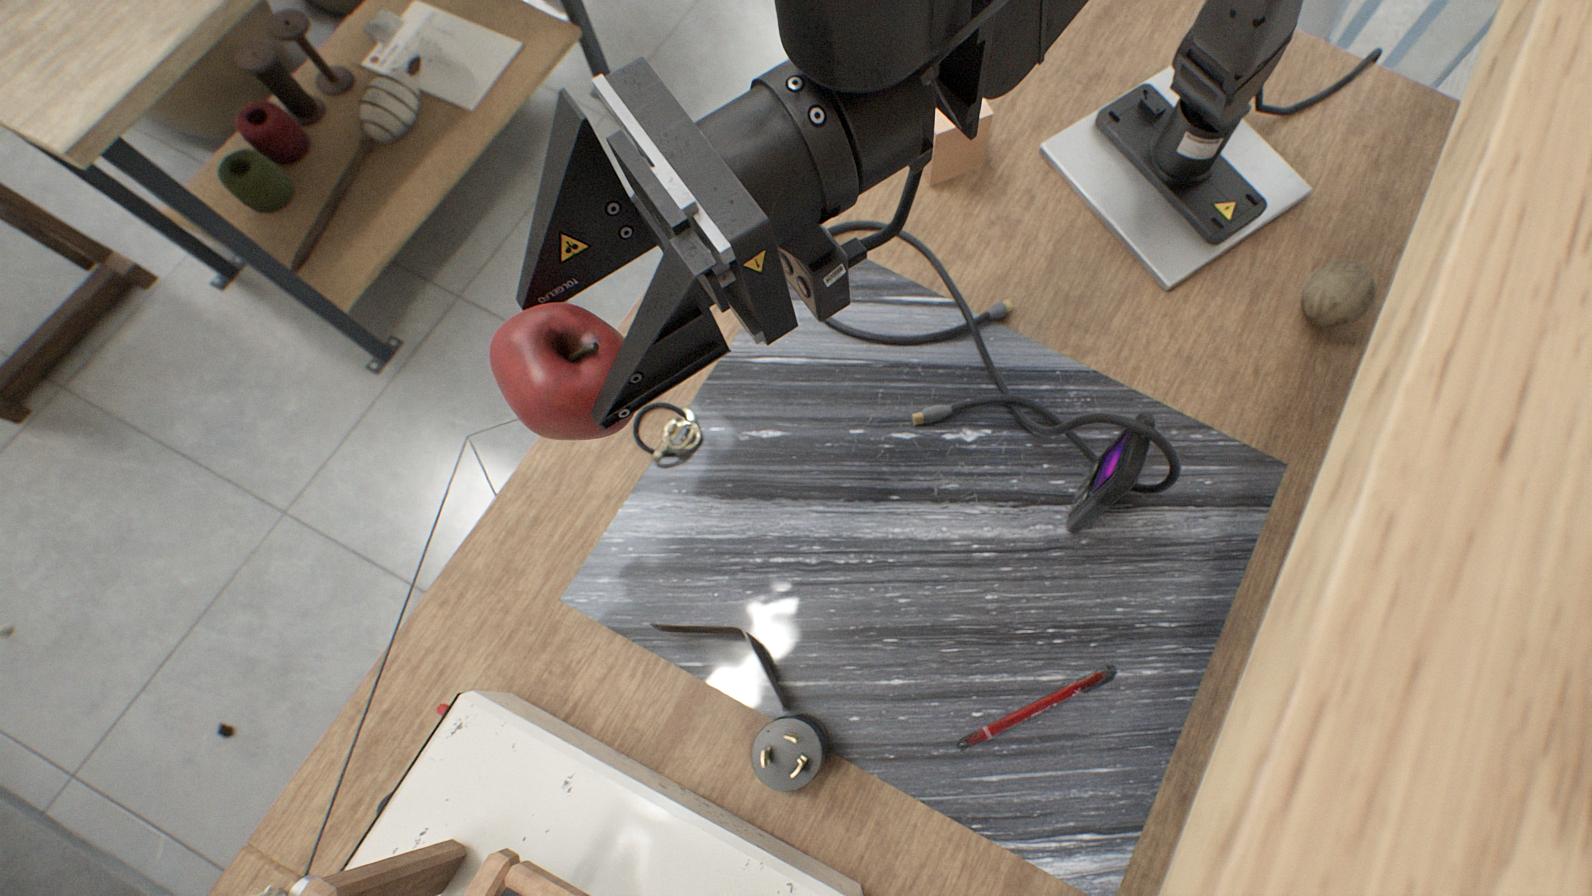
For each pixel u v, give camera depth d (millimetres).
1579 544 111
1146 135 651
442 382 1436
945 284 620
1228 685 546
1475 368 118
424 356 1449
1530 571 110
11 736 1232
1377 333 137
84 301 1397
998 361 607
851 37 228
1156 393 607
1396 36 1531
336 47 1440
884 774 516
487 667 524
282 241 1322
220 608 1303
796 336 604
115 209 1502
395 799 432
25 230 1216
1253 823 98
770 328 299
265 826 490
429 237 1519
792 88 258
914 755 521
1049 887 503
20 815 1156
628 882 426
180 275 1470
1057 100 683
